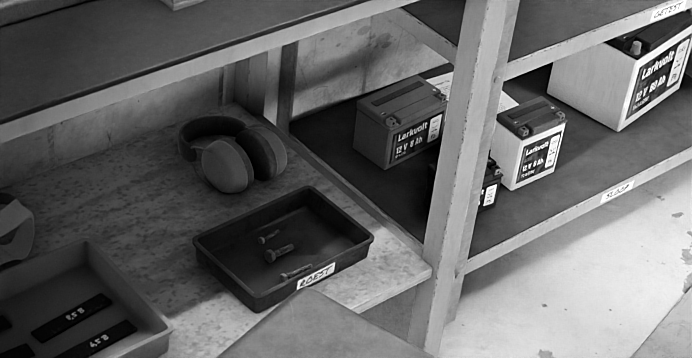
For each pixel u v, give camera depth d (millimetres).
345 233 2002
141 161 2074
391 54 2514
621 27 2102
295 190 2016
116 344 1764
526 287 2355
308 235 1996
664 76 2590
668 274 2445
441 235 1948
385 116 2280
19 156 2007
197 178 2064
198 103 2222
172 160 2088
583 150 2478
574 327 2295
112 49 1317
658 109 2627
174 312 1833
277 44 1465
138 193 2014
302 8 1431
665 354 2261
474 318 2273
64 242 1904
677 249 2506
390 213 2247
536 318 2298
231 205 2027
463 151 1848
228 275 1851
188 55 1330
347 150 2363
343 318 1649
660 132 2566
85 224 1941
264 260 1938
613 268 2433
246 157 2003
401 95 2335
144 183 2034
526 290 2349
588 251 2459
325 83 2427
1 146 1969
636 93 2513
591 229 2511
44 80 1259
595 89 2525
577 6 2099
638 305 2366
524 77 2638
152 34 1348
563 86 2570
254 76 2191
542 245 2451
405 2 1580
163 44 1337
